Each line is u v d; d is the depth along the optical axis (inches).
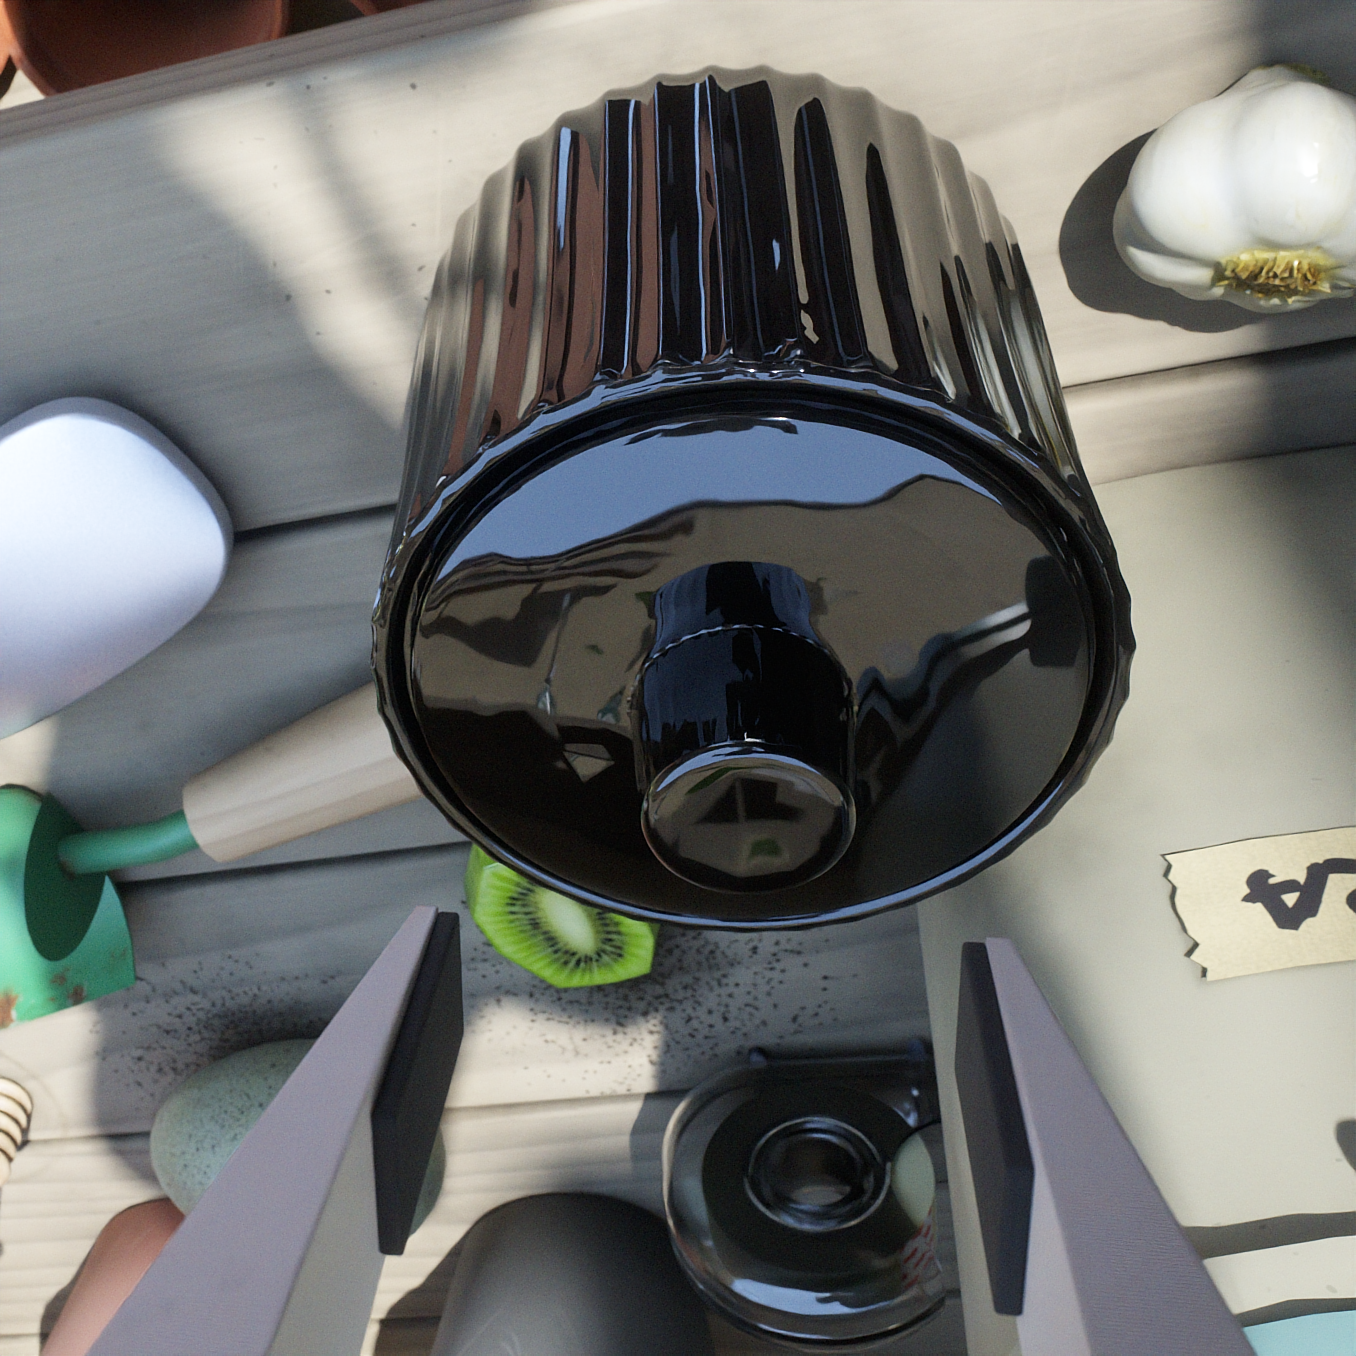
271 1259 4.69
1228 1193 9.13
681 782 9.29
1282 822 10.90
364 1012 5.92
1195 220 11.65
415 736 10.96
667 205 10.72
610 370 9.45
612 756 10.49
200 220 14.08
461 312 11.64
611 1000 18.64
